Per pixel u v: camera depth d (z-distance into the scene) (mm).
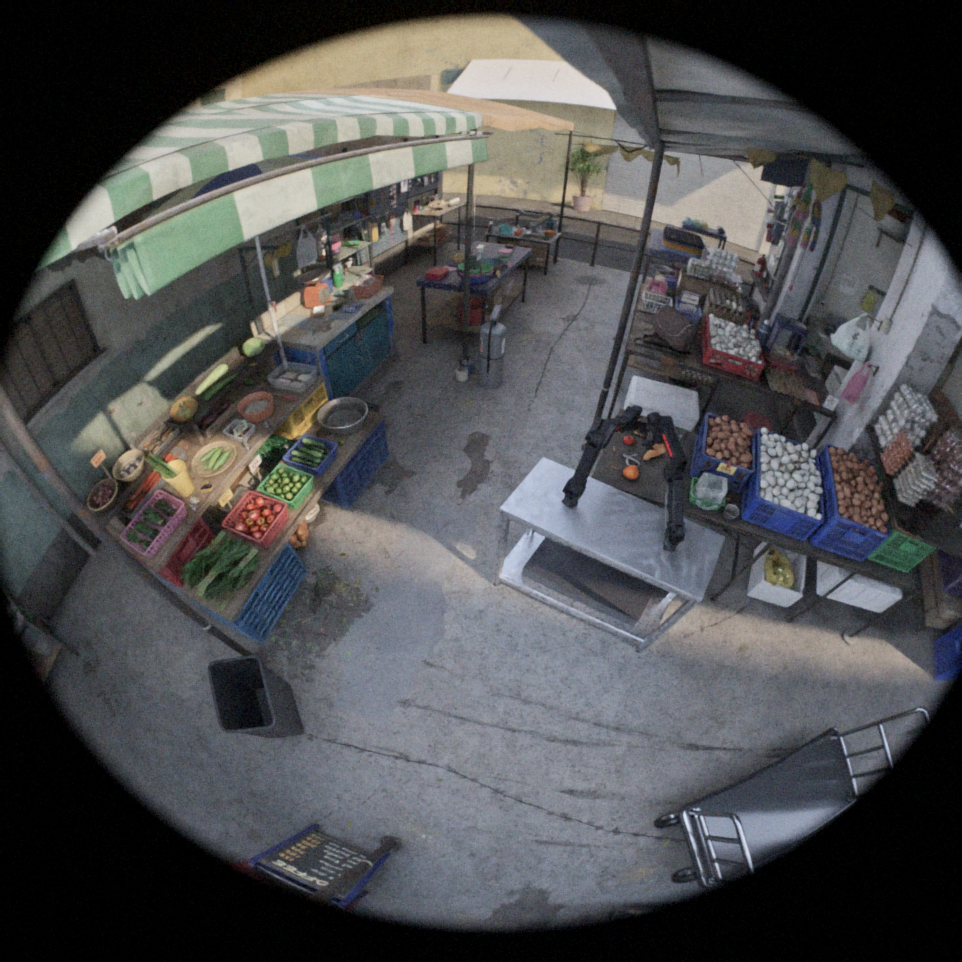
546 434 3532
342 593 2519
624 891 1265
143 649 2039
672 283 4385
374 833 1524
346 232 4305
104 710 1649
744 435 2178
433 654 2302
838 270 3282
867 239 2828
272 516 2268
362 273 4491
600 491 2103
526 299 5187
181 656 2072
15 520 1641
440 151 1731
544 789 1775
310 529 2813
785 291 3682
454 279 3822
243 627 2027
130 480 1903
